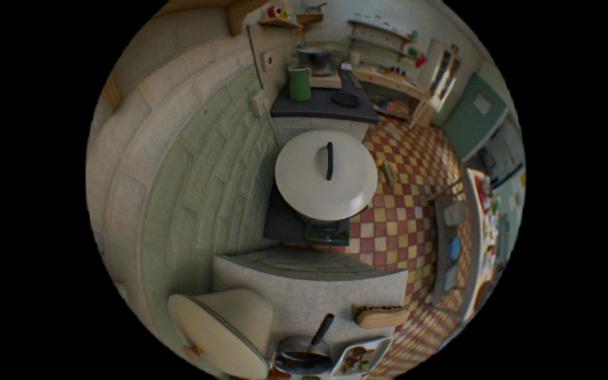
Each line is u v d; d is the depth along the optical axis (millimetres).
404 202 1163
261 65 401
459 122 1189
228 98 290
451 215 721
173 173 157
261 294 211
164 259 97
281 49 553
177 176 168
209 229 258
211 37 120
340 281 227
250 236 503
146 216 85
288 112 595
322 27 955
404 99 1736
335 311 183
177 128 151
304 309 191
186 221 185
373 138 1627
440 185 1206
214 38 132
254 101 408
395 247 945
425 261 779
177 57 76
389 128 1746
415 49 762
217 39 143
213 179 288
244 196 466
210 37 117
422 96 1120
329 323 112
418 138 1657
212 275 224
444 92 994
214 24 95
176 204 163
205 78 179
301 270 342
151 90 61
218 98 250
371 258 931
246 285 221
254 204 558
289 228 664
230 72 256
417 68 1060
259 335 74
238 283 221
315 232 364
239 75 305
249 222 501
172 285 85
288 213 705
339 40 1121
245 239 457
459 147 1358
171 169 151
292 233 650
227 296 133
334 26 911
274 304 198
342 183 362
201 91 185
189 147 195
